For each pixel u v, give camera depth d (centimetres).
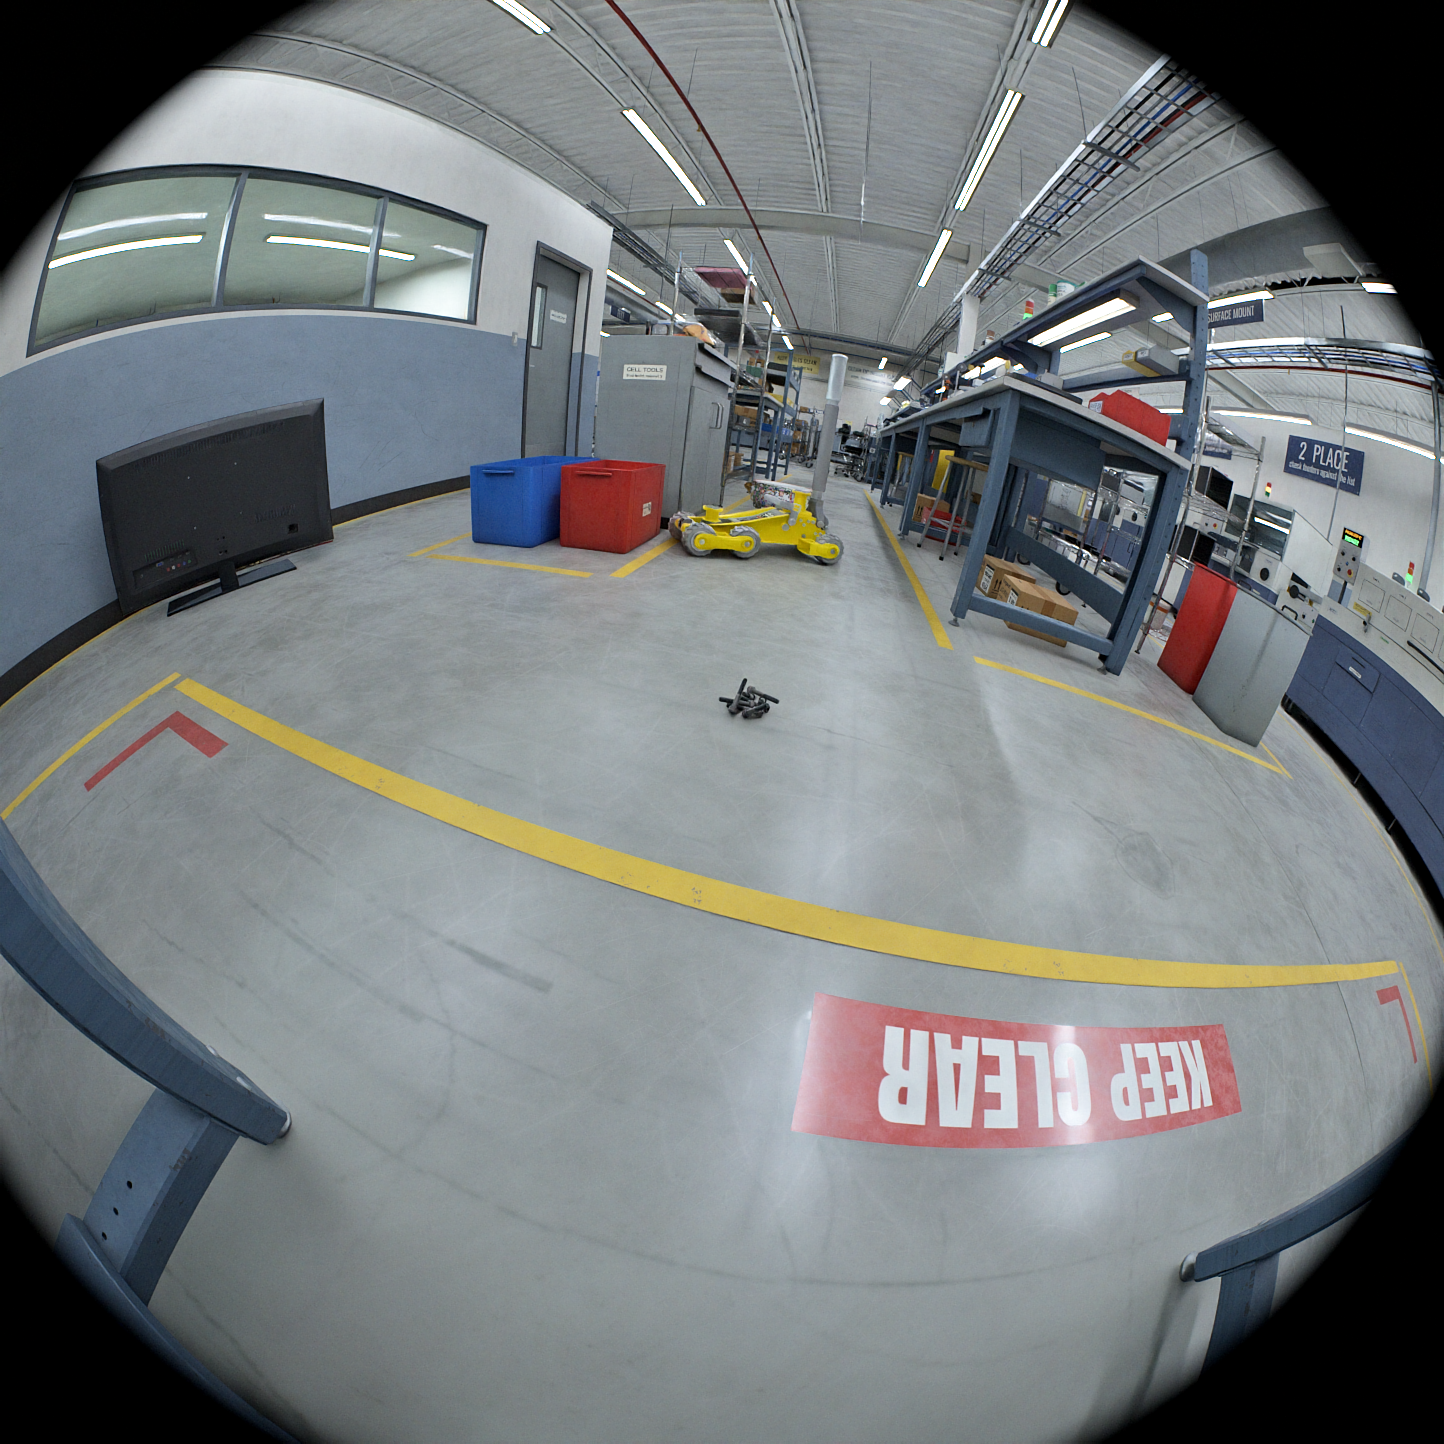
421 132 109.9
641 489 176.9
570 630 118.3
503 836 62.7
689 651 114.6
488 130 244.4
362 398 201.3
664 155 261.0
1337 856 64.4
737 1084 39.7
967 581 147.3
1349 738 117.5
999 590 186.0
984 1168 30.4
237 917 43.0
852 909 58.7
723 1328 19.3
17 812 35.2
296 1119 27.3
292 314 131.6
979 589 212.8
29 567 58.2
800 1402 11.9
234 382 123.5
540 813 67.4
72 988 9.2
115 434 77.8
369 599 128.4
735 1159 33.3
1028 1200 26.2
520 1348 15.4
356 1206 22.6
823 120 231.5
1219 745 114.4
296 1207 19.9
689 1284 23.0
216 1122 17.4
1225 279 106.0
